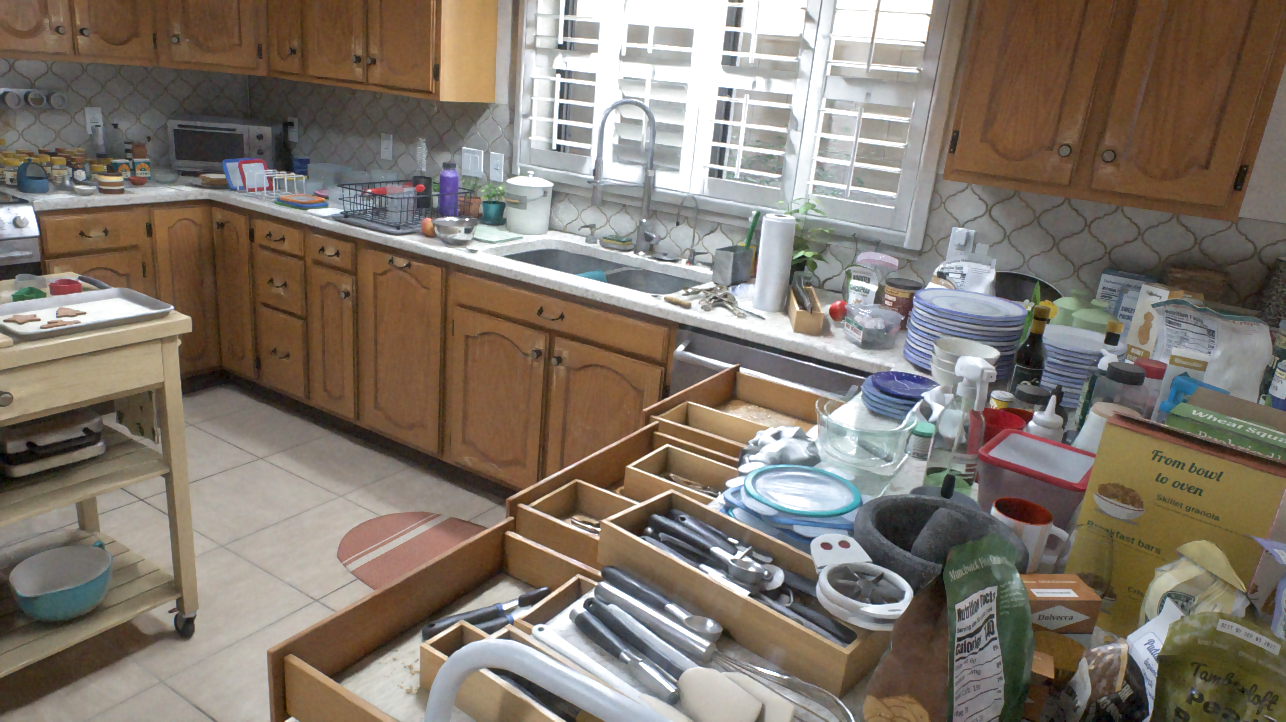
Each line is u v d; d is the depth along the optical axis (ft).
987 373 4.506
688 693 3.112
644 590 3.651
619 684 3.154
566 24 11.232
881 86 8.779
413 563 9.135
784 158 9.483
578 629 3.482
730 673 3.128
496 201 11.523
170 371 6.864
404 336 10.516
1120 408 5.111
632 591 3.678
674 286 10.225
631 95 10.462
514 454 9.969
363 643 3.946
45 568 7.215
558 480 5.258
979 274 8.179
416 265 10.123
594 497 5.314
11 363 5.848
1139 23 6.722
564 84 11.391
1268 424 3.844
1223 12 6.440
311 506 10.068
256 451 11.243
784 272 8.457
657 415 6.526
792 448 4.848
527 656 2.476
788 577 3.769
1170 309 6.648
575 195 11.208
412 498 10.473
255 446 11.374
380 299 10.598
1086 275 8.252
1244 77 6.452
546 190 10.953
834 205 9.313
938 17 8.342
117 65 12.482
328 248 10.890
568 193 11.270
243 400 12.737
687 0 9.568
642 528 4.128
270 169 12.871
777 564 3.891
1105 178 7.077
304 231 11.170
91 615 7.093
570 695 2.384
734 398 7.608
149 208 11.406
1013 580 2.564
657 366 8.659
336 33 11.398
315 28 11.574
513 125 11.488
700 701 3.070
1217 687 2.669
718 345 8.194
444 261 9.961
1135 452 3.626
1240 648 2.636
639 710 2.307
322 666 3.764
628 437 5.872
